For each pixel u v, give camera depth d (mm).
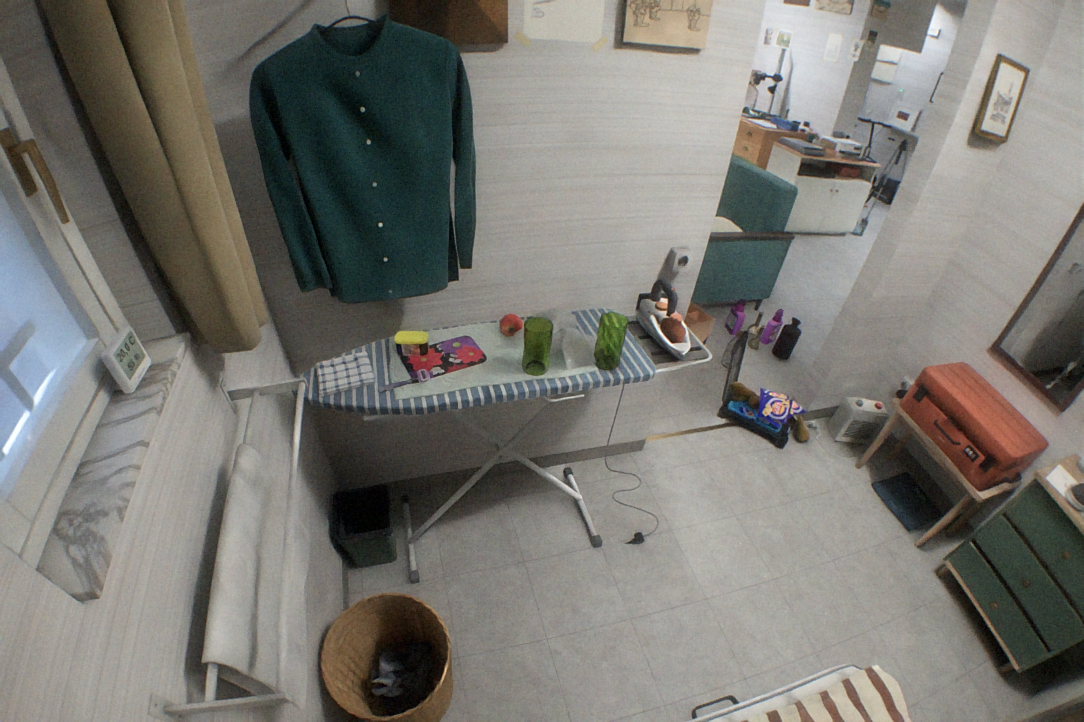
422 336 1275
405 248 1132
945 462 1580
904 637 1527
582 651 1599
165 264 640
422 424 1813
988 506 1653
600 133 1128
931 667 1433
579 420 1980
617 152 1174
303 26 824
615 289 1518
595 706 1471
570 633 1644
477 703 1492
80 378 563
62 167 498
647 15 900
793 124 3784
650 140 1159
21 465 443
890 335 1958
